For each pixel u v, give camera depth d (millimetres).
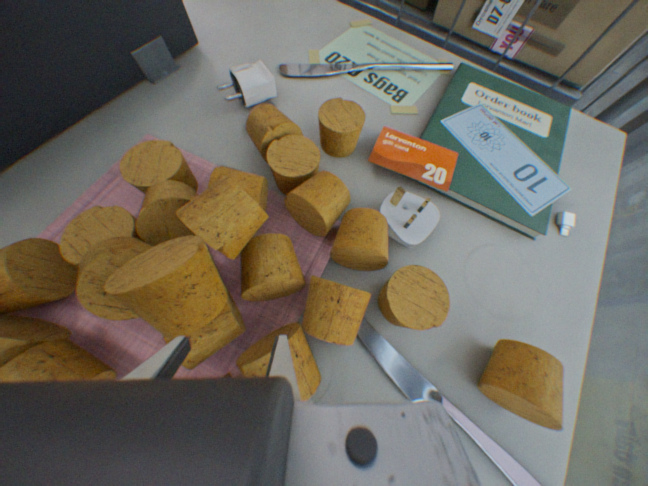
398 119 289
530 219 233
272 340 159
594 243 244
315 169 209
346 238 181
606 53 358
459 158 255
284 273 161
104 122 254
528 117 288
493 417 180
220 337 152
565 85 411
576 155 290
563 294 221
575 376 195
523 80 422
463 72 311
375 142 272
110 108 261
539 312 213
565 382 193
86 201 215
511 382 155
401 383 179
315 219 192
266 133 210
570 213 244
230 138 259
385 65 315
